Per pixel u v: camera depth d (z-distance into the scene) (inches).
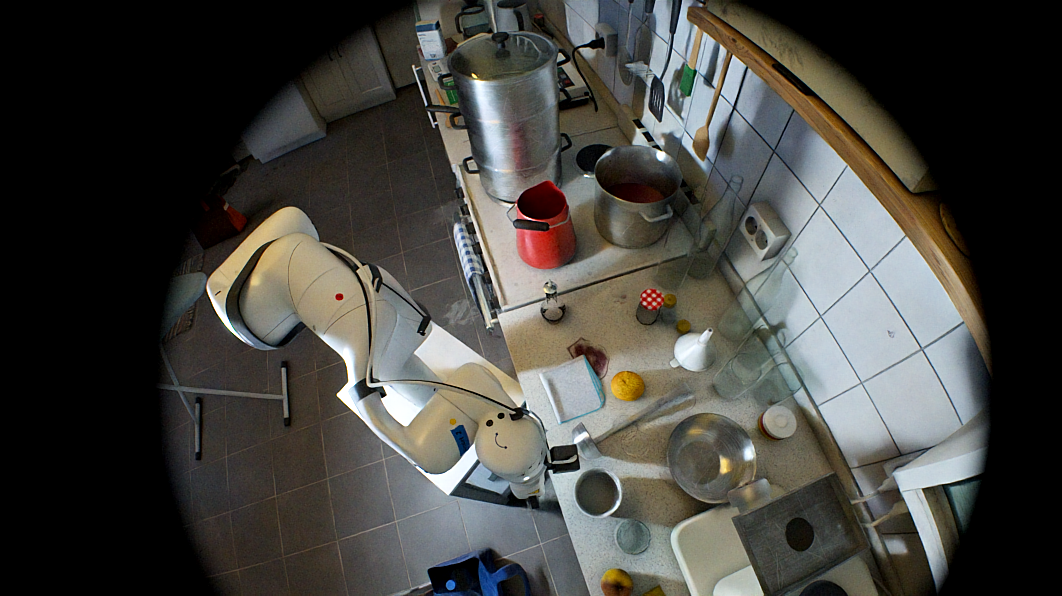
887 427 23.76
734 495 23.18
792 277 28.51
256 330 14.10
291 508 63.39
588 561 28.34
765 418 30.71
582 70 51.28
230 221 84.54
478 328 75.97
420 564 60.26
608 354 34.55
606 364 34.19
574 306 36.43
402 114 103.42
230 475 65.43
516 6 45.31
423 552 60.95
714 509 27.89
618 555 28.46
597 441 31.54
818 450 31.04
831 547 18.85
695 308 36.18
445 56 52.99
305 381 72.38
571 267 38.09
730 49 14.72
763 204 27.96
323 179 94.05
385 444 67.63
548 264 36.65
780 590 18.12
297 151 99.92
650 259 38.33
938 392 19.08
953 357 17.48
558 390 33.14
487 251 38.99
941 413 19.19
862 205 20.22
